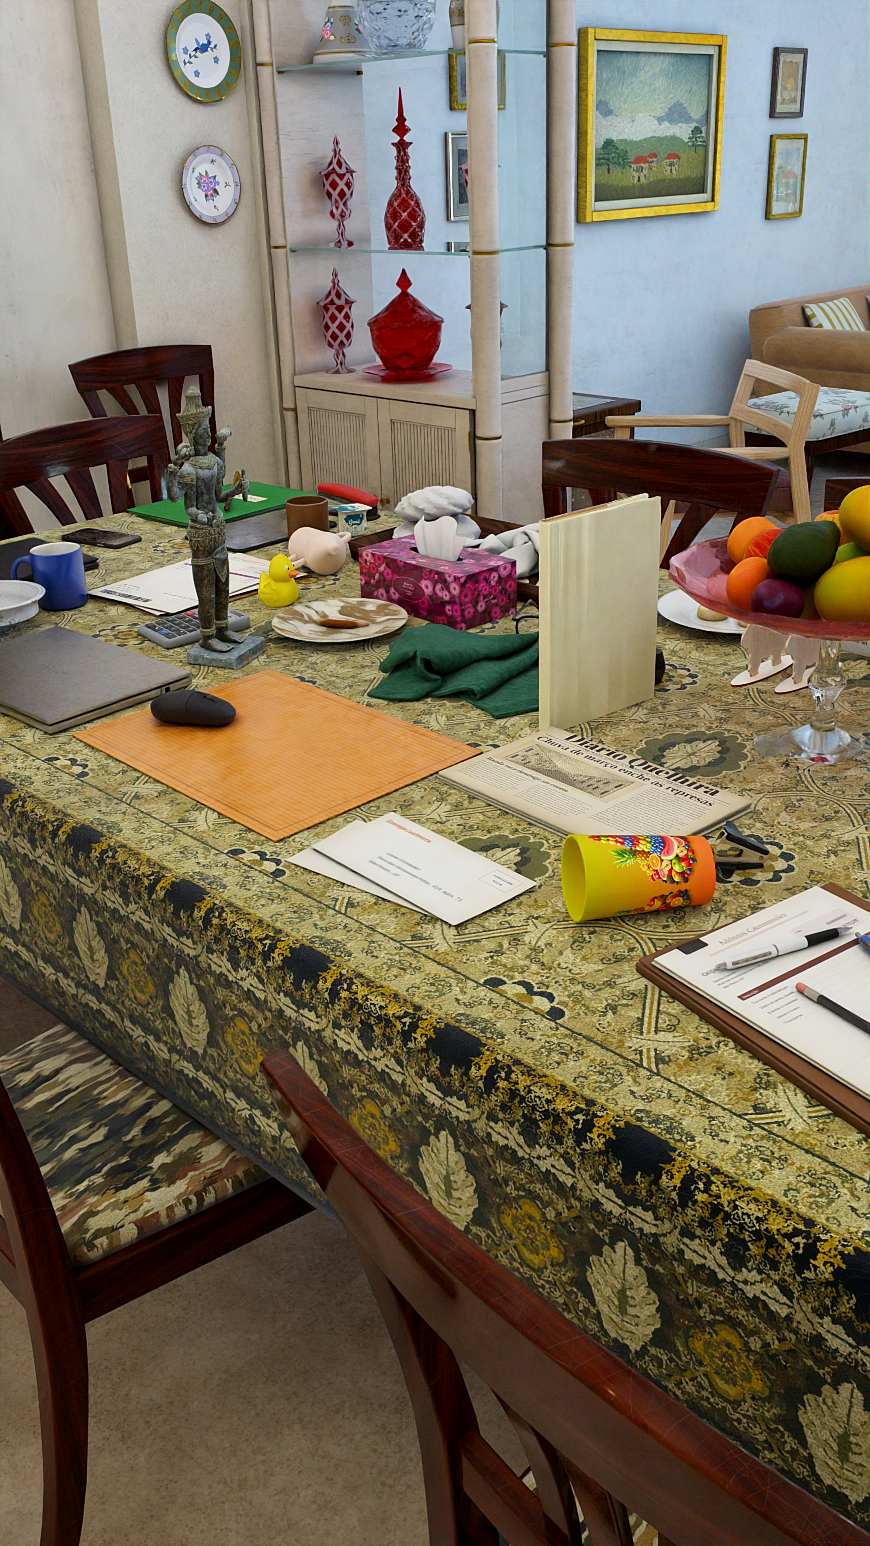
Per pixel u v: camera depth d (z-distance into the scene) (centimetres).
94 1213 133.0
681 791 145.3
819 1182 91.6
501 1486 91.6
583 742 158.2
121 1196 135.0
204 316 419.2
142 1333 177.8
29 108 374.3
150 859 136.6
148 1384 170.4
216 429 434.0
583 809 142.1
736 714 167.4
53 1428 132.5
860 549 149.2
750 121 612.5
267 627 204.8
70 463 288.4
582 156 535.1
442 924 124.2
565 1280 104.4
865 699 170.6
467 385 405.4
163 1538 151.2
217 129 404.8
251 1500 155.1
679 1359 97.6
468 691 175.0
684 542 245.8
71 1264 127.6
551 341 397.7
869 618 140.1
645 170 566.8
